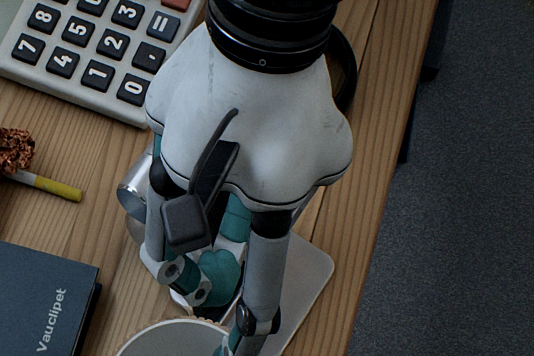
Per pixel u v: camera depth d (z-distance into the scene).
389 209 1.754
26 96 0.947
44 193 0.905
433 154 1.783
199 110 0.557
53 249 0.882
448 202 1.744
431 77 1.836
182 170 0.565
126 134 0.917
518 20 1.863
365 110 0.893
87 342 0.845
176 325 0.721
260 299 0.582
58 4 0.959
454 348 1.645
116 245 0.875
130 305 0.852
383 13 0.929
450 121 1.803
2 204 0.906
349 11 0.935
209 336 0.721
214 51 0.559
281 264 0.576
